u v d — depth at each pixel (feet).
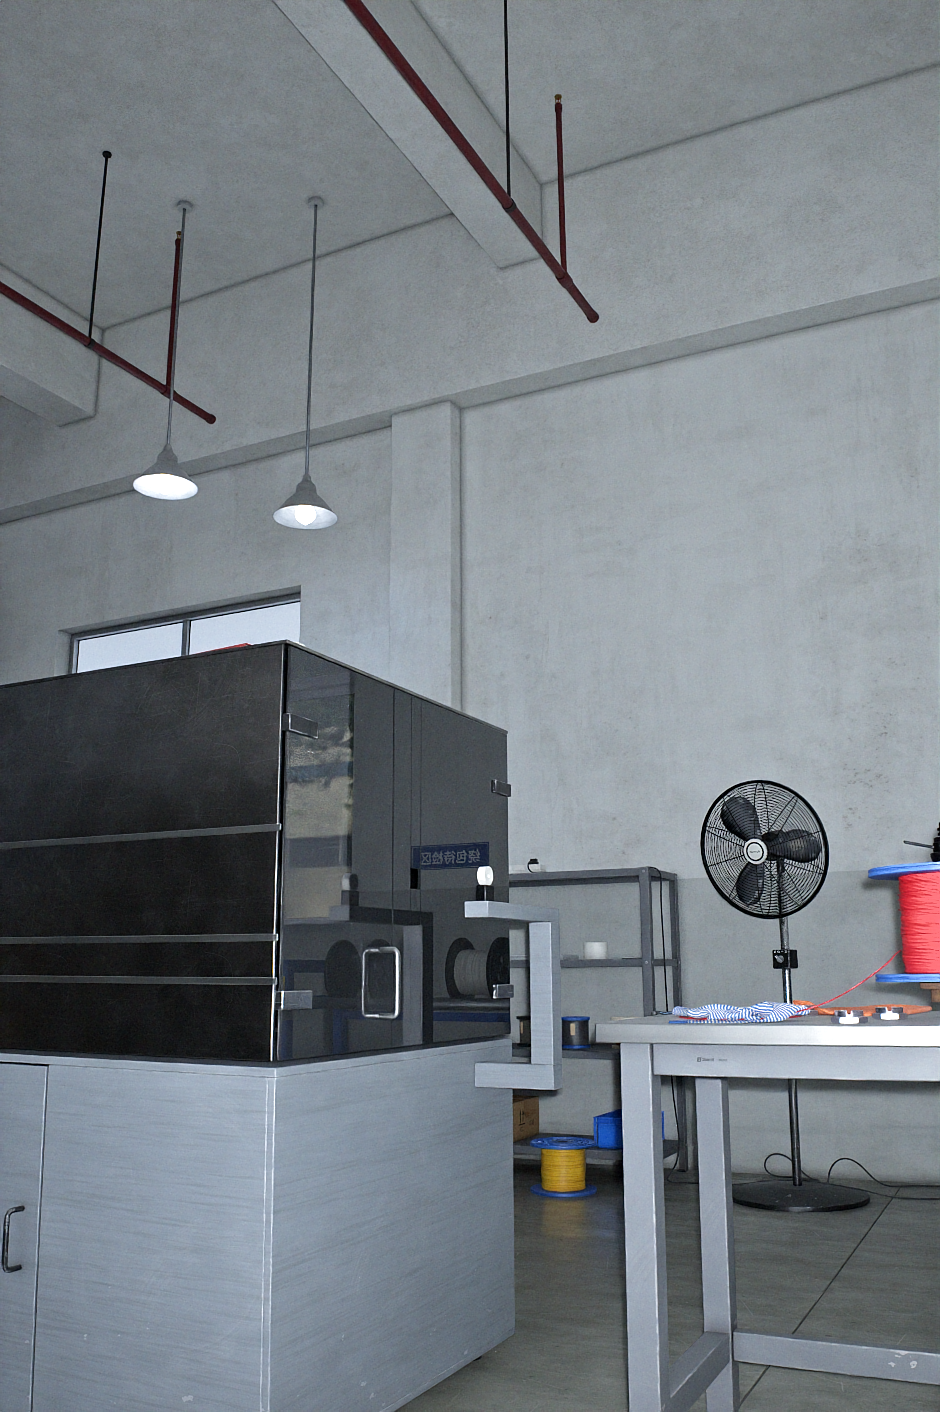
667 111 17.493
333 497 20.649
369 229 20.378
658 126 17.821
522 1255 10.981
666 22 15.764
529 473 18.907
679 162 18.093
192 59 16.375
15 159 18.381
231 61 16.430
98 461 22.766
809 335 17.173
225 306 22.017
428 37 15.760
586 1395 7.276
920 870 5.822
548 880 17.275
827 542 16.446
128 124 17.663
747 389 17.459
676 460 17.764
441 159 16.564
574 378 18.717
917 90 16.509
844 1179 14.652
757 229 17.249
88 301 22.477
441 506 19.088
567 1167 14.020
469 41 16.115
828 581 16.331
